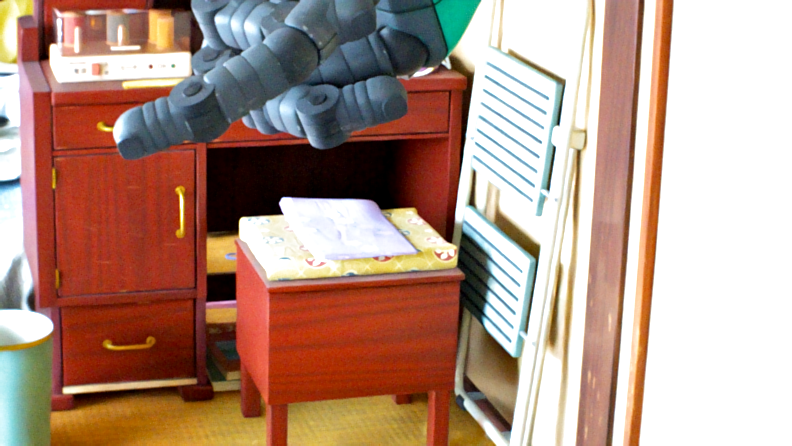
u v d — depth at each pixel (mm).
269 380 2715
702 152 2198
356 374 2757
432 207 3147
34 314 2781
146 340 2985
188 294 2968
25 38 3014
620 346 2483
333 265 2693
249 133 2914
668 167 2302
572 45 2519
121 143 528
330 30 541
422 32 580
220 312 3502
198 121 528
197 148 2895
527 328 2866
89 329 2948
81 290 2909
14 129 3888
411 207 3278
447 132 3028
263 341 2724
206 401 3046
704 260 2210
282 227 2828
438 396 2819
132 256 2918
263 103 537
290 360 2715
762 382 2068
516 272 2691
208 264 3806
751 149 2065
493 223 3005
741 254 2107
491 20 2884
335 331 2723
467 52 3089
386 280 2710
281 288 2661
